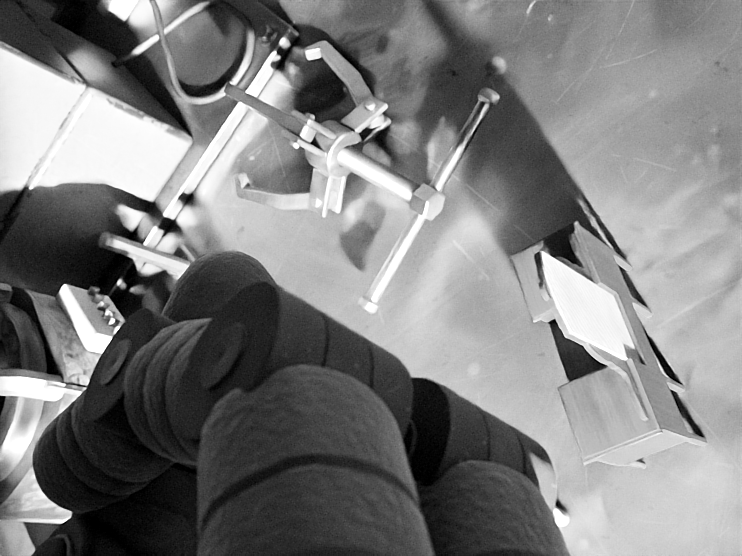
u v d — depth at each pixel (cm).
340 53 62.7
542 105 51.7
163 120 65.9
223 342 11.6
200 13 71.7
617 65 49.5
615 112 48.8
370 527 8.8
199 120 68.4
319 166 55.9
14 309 50.6
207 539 9.4
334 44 63.3
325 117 62.0
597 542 43.6
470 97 55.0
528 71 52.9
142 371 13.5
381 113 57.2
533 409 47.4
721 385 42.0
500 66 54.2
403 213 55.8
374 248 56.5
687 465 42.0
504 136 52.8
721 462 41.1
